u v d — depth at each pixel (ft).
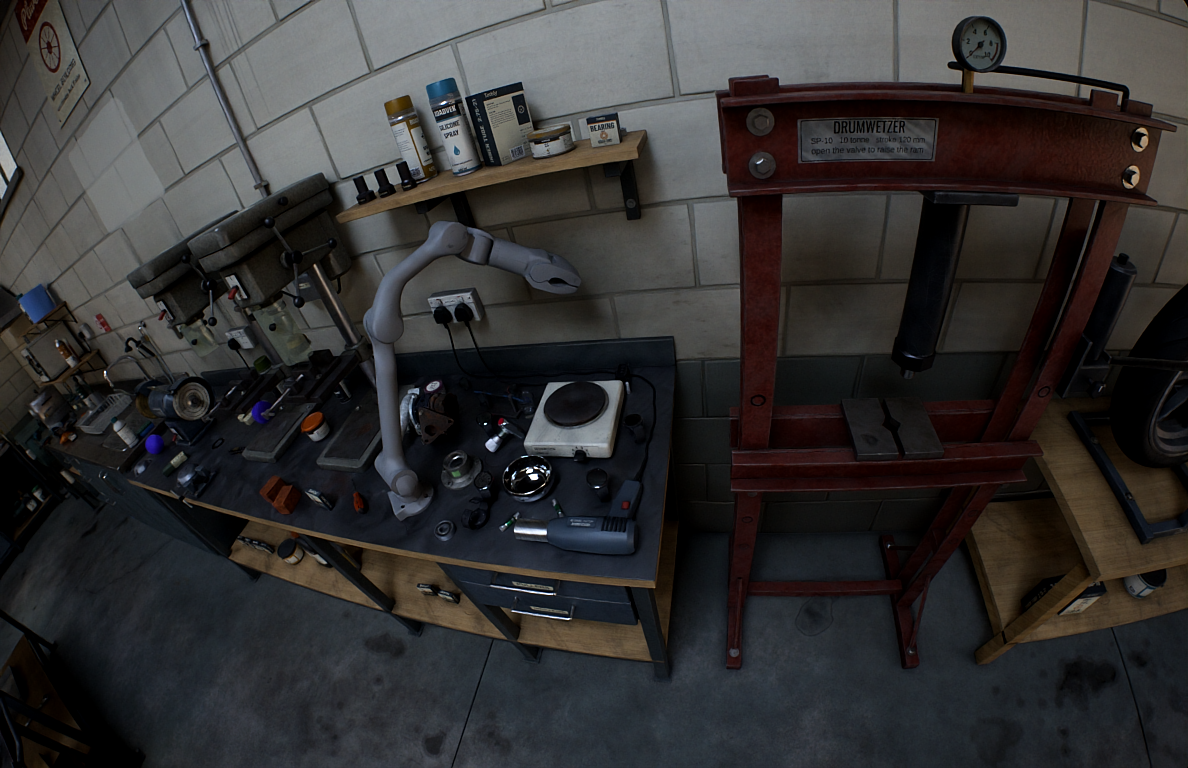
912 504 4.633
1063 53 1.602
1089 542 2.161
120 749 3.729
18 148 3.675
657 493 2.981
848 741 3.404
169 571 7.021
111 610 6.342
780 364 3.817
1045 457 2.815
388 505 3.410
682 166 2.918
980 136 1.406
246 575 6.685
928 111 1.426
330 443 4.082
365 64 2.776
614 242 3.424
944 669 3.579
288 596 6.218
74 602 6.600
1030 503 3.971
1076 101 1.304
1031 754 2.528
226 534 6.858
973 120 1.377
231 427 5.007
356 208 2.974
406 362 4.737
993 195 1.462
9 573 7.742
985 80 1.943
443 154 3.194
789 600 4.782
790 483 3.034
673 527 5.165
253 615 5.994
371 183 3.462
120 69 2.865
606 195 3.181
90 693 4.798
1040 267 2.564
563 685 4.614
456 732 4.339
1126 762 1.891
